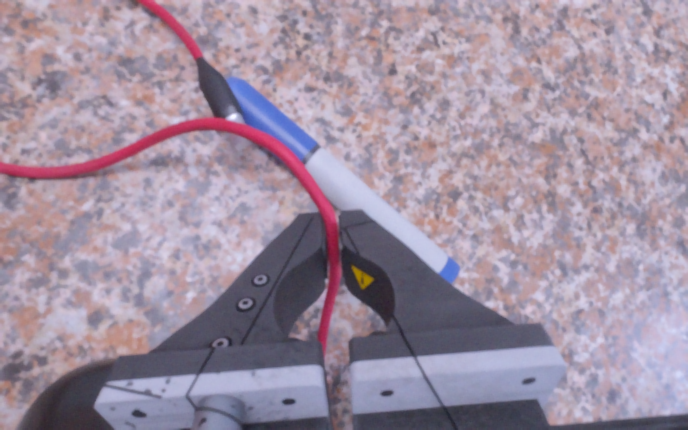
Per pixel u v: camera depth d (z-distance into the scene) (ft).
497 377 0.242
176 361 0.246
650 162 0.765
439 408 0.260
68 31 0.537
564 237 0.690
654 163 0.767
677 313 0.727
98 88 0.536
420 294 0.330
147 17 0.566
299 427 0.252
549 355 0.242
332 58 0.629
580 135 0.732
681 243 0.754
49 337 0.480
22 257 0.486
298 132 0.539
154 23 0.567
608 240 0.712
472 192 0.657
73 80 0.529
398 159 0.632
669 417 0.268
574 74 0.750
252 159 0.574
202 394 0.228
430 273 0.353
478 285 0.635
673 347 0.714
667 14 0.838
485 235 0.651
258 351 0.251
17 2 0.526
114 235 0.514
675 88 0.812
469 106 0.680
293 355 0.247
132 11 0.562
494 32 0.717
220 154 0.563
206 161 0.557
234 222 0.554
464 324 0.301
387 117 0.638
